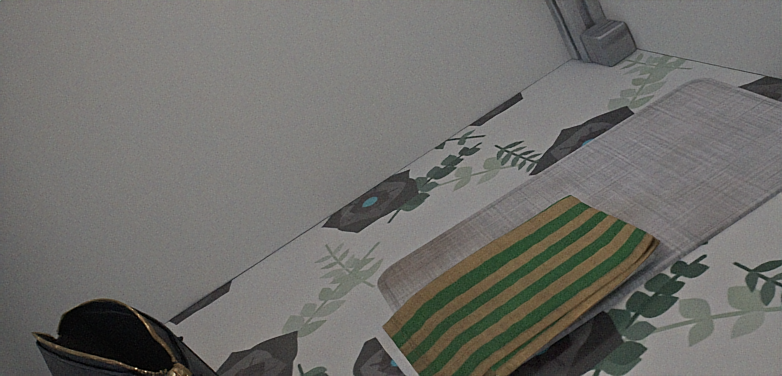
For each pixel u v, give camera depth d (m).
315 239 0.921
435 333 0.660
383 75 0.952
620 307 0.617
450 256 0.767
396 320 0.690
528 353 0.594
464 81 0.991
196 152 0.887
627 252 0.636
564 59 1.037
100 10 0.829
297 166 0.931
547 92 0.987
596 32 0.975
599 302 0.626
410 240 0.831
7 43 0.803
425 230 0.835
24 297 0.847
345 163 0.952
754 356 0.526
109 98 0.846
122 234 0.872
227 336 0.825
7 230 0.830
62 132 0.835
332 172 0.948
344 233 0.904
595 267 0.640
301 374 0.717
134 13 0.842
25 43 0.809
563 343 0.611
